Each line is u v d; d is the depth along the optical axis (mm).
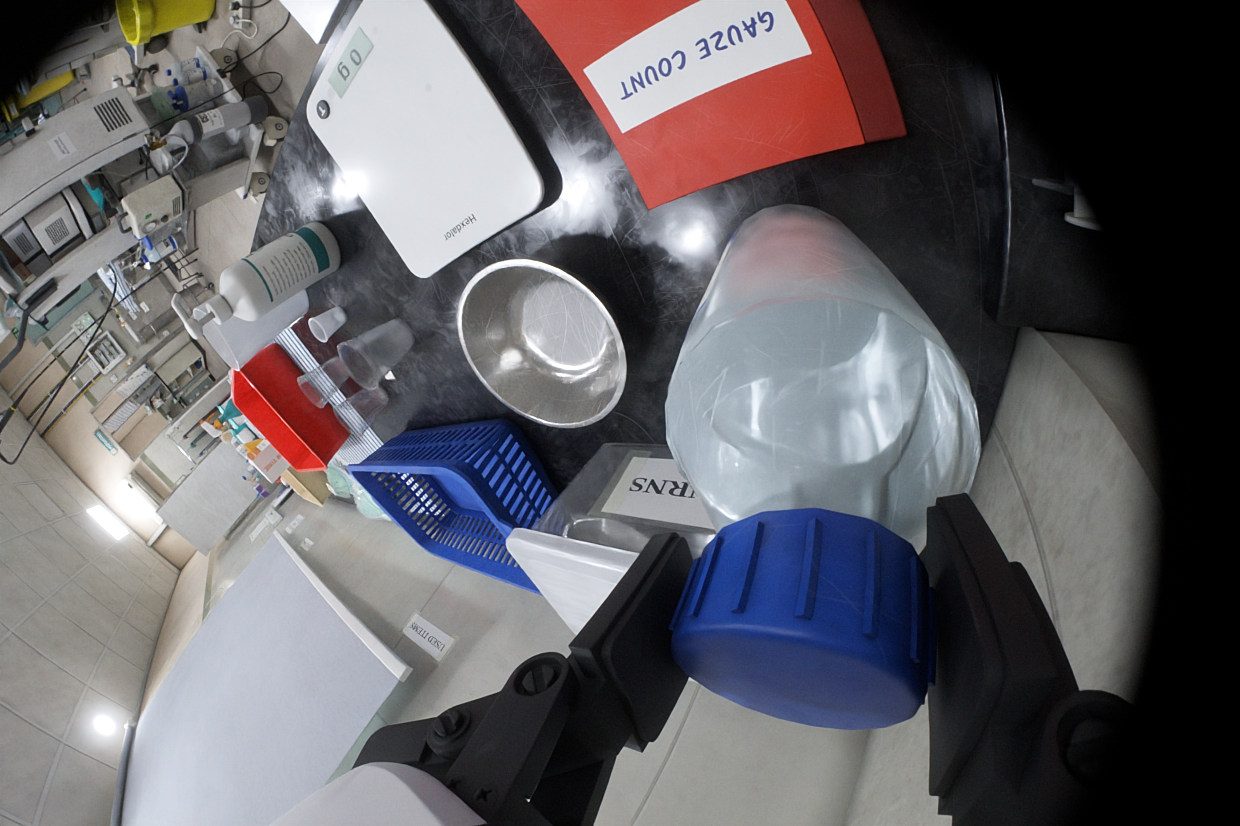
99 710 1083
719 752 329
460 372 405
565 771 56
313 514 1753
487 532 643
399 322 386
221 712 794
